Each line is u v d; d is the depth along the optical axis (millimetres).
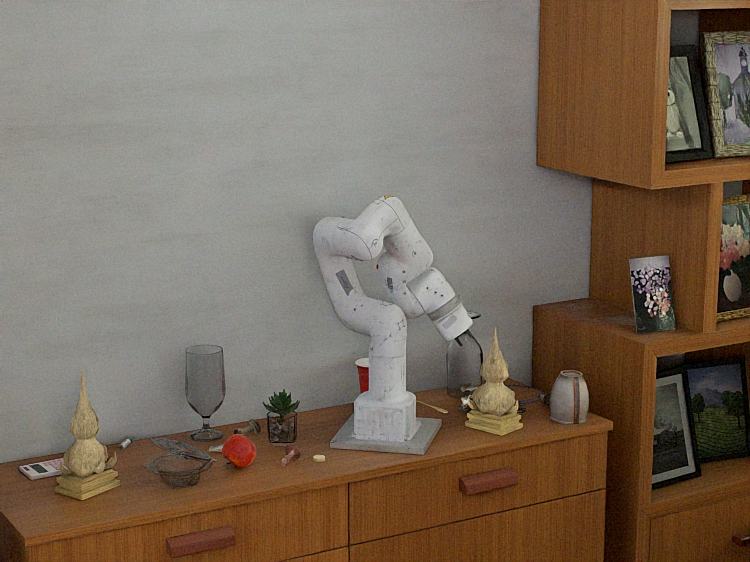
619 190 3719
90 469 2950
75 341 3207
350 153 3456
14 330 3135
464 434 3322
